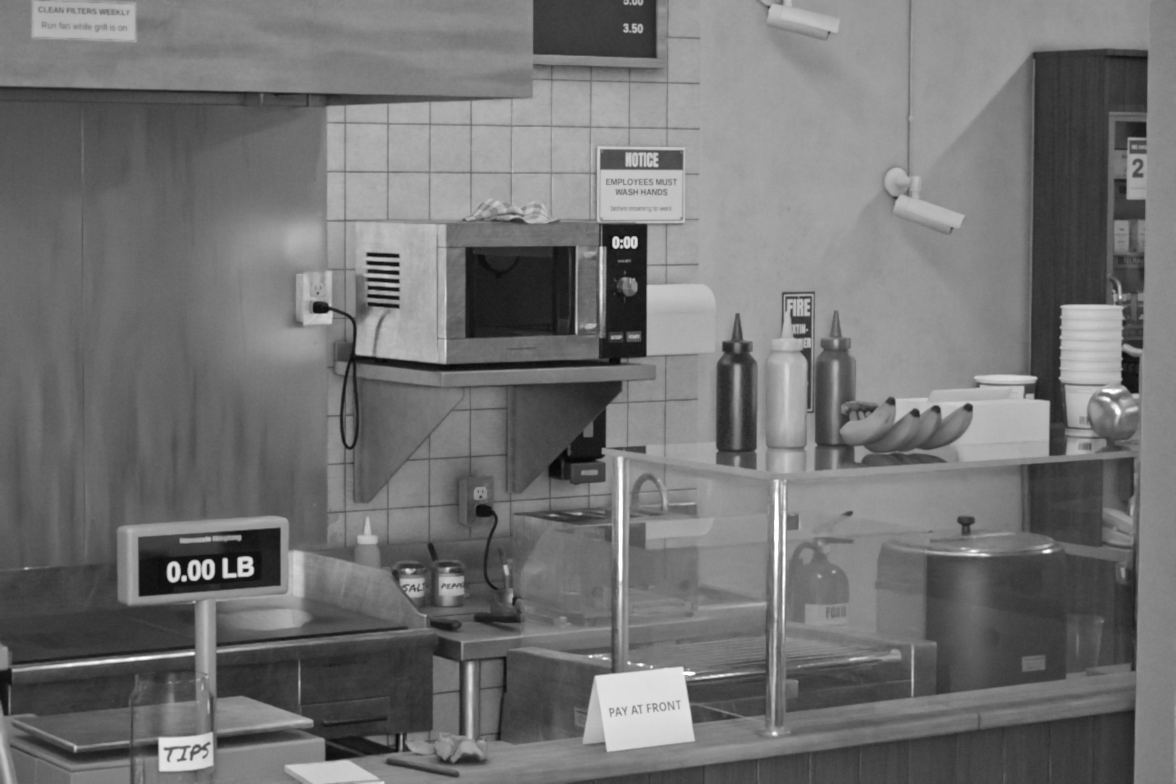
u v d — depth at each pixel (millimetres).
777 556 3925
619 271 6292
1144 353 2304
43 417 6087
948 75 7364
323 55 5433
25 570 5971
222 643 5661
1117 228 7437
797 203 7128
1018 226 7521
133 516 6212
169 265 6222
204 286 6270
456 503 6651
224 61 5323
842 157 7195
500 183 6664
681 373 6971
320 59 5430
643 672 3883
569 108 6753
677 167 6920
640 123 6863
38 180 6049
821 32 6946
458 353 6085
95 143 6113
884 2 7238
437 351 6099
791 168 7112
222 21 5316
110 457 6175
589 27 6746
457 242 6067
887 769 4092
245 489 6353
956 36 7370
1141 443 2363
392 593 5936
